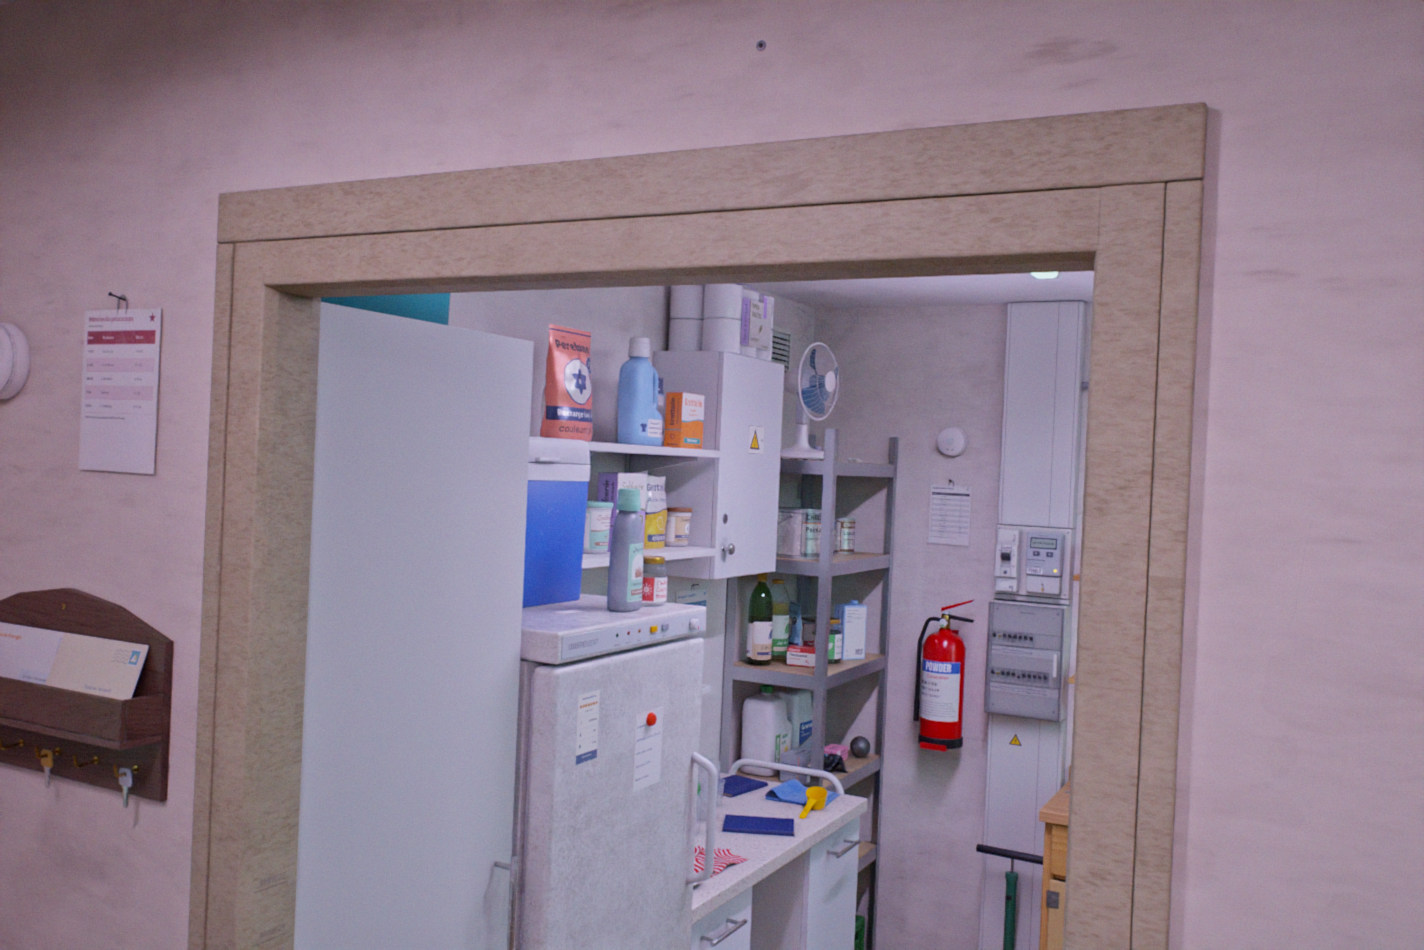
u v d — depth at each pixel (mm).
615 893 2301
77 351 1628
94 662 1561
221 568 1482
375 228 1368
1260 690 953
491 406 2005
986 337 4253
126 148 1588
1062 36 1031
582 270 1243
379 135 1385
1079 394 4052
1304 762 938
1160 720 974
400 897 1859
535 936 2110
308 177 1436
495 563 2032
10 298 1697
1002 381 4225
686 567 3458
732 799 3558
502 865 2055
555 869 2120
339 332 1699
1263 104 958
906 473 4381
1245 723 958
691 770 2551
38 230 1670
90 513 1610
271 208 1444
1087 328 4094
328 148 1422
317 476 1674
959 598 4284
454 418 1924
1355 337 926
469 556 1971
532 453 2411
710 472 3427
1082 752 1005
